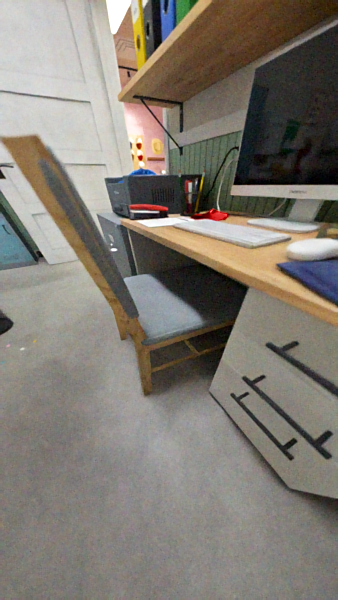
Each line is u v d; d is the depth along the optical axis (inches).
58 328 44.64
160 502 20.01
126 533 18.28
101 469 22.42
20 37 42.88
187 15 15.99
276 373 13.37
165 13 17.95
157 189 29.48
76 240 9.64
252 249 14.17
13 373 34.16
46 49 45.33
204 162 33.39
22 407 28.88
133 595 15.52
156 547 17.54
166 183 29.47
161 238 18.23
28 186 60.53
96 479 21.67
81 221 9.09
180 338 22.22
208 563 16.75
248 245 14.13
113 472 22.17
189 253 15.01
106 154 63.16
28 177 7.31
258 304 11.97
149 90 27.44
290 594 15.42
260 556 17.01
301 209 20.92
